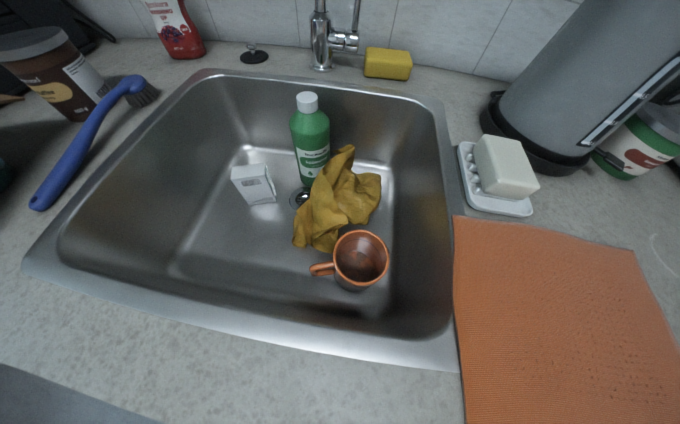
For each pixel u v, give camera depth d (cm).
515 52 35.7
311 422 13.1
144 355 14.2
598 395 13.9
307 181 41.6
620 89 17.4
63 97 23.5
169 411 12.6
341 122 39.9
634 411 13.3
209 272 33.4
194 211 37.3
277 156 47.6
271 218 39.5
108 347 14.1
